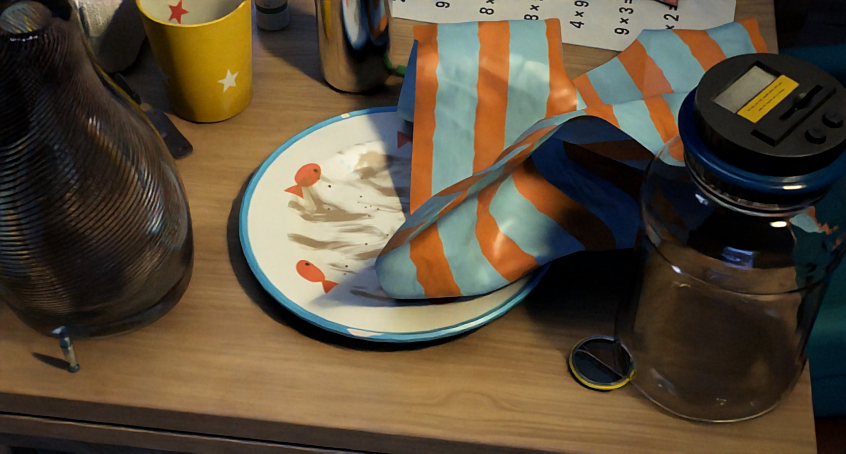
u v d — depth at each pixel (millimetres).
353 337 712
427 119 780
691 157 600
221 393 704
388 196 802
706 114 578
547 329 737
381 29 841
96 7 841
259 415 694
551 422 693
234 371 714
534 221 728
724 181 584
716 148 577
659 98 792
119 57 876
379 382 710
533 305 749
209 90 828
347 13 821
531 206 733
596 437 686
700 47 852
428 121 780
